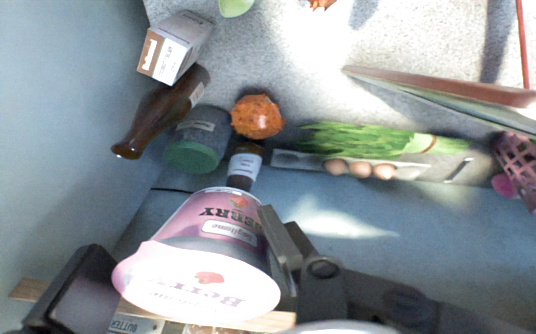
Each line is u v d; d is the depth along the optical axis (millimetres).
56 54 207
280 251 78
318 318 55
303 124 430
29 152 201
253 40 305
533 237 460
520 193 346
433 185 549
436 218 481
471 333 52
